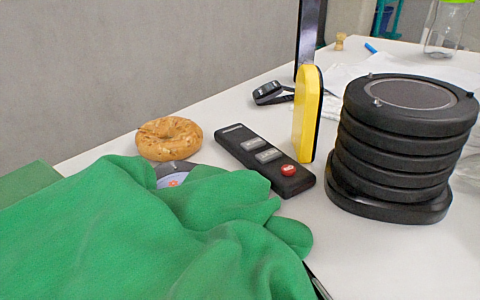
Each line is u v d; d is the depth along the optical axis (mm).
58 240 218
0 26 1178
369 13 2539
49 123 1438
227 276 188
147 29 1627
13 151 1369
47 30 1296
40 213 244
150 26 1634
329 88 530
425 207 271
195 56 1932
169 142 363
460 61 649
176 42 1790
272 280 204
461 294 225
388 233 274
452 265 246
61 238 220
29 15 1232
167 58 1785
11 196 273
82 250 206
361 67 622
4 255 216
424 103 251
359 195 285
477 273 239
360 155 268
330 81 565
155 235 217
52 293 193
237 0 2019
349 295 227
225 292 184
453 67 592
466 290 228
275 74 618
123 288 185
